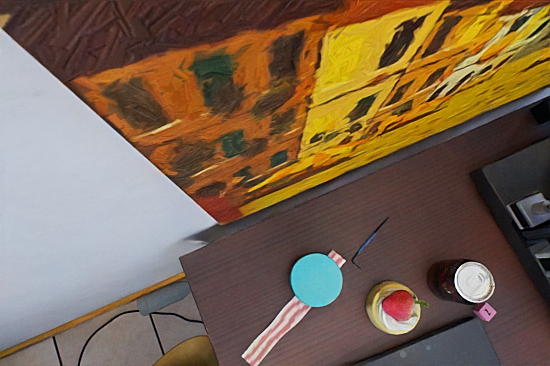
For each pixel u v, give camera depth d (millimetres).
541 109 671
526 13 284
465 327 601
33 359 1299
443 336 598
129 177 317
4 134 194
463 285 547
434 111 472
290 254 654
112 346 1306
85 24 123
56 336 1316
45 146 221
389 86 309
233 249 657
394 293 582
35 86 172
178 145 243
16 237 337
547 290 604
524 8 273
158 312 1327
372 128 419
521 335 619
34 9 110
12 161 221
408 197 677
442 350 593
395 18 206
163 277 1185
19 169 232
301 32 180
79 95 155
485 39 300
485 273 550
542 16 306
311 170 493
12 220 299
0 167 221
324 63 221
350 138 419
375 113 367
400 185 683
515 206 594
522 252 624
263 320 628
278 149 343
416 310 584
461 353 592
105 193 327
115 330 1319
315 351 616
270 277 645
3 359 1300
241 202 497
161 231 560
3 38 141
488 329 622
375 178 686
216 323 628
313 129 331
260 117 256
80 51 133
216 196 410
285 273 647
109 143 249
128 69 153
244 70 191
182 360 1128
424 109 439
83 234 412
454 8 225
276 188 507
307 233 663
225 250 657
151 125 204
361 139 447
